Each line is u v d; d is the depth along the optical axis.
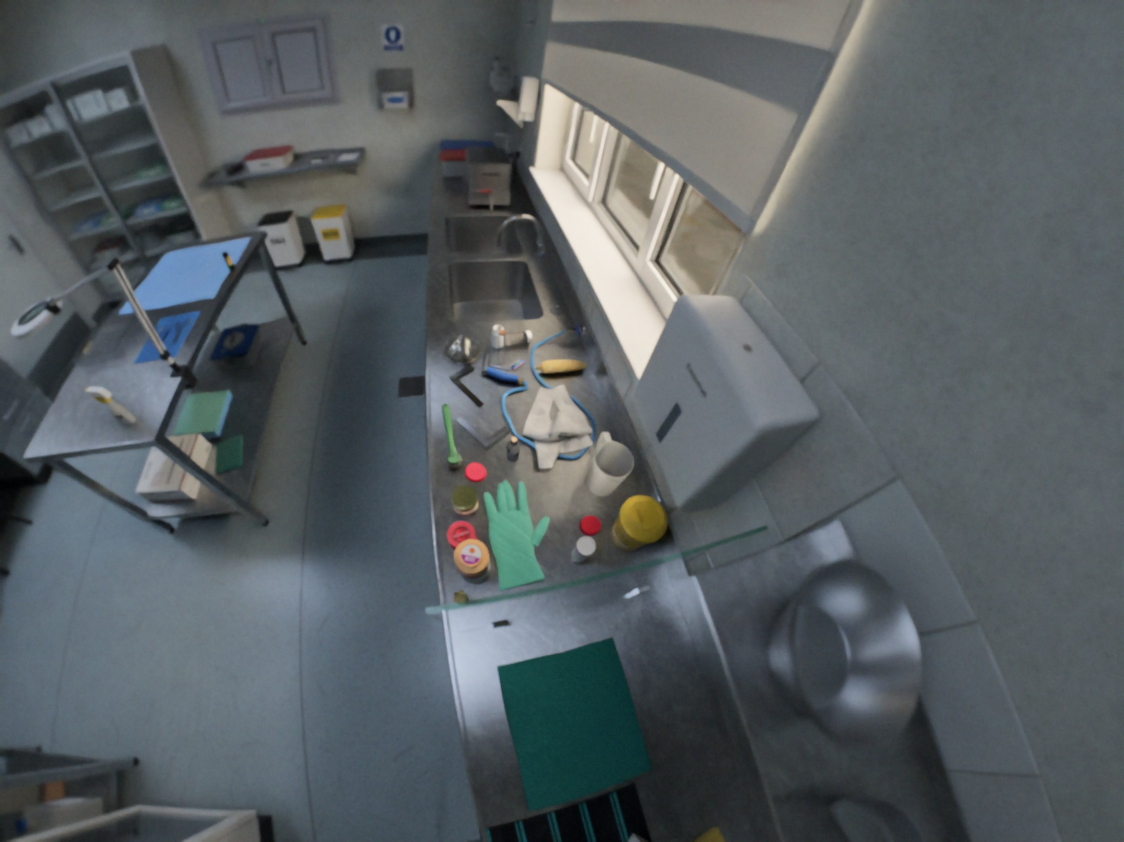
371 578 1.585
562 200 1.667
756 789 0.286
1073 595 0.178
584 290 1.398
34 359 1.473
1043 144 0.163
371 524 1.739
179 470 1.335
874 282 0.377
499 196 2.064
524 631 0.821
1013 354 0.236
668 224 1.101
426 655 1.436
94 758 0.730
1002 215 0.219
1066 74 0.122
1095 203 0.140
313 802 0.967
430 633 1.497
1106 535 0.157
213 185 2.193
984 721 0.233
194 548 1.432
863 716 0.282
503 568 0.895
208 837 0.576
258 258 2.883
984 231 0.240
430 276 1.578
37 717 0.694
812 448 0.507
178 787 0.819
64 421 0.811
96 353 0.955
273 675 1.224
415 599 1.573
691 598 0.416
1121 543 0.144
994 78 0.179
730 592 0.405
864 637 0.353
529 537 0.957
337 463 1.894
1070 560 0.185
